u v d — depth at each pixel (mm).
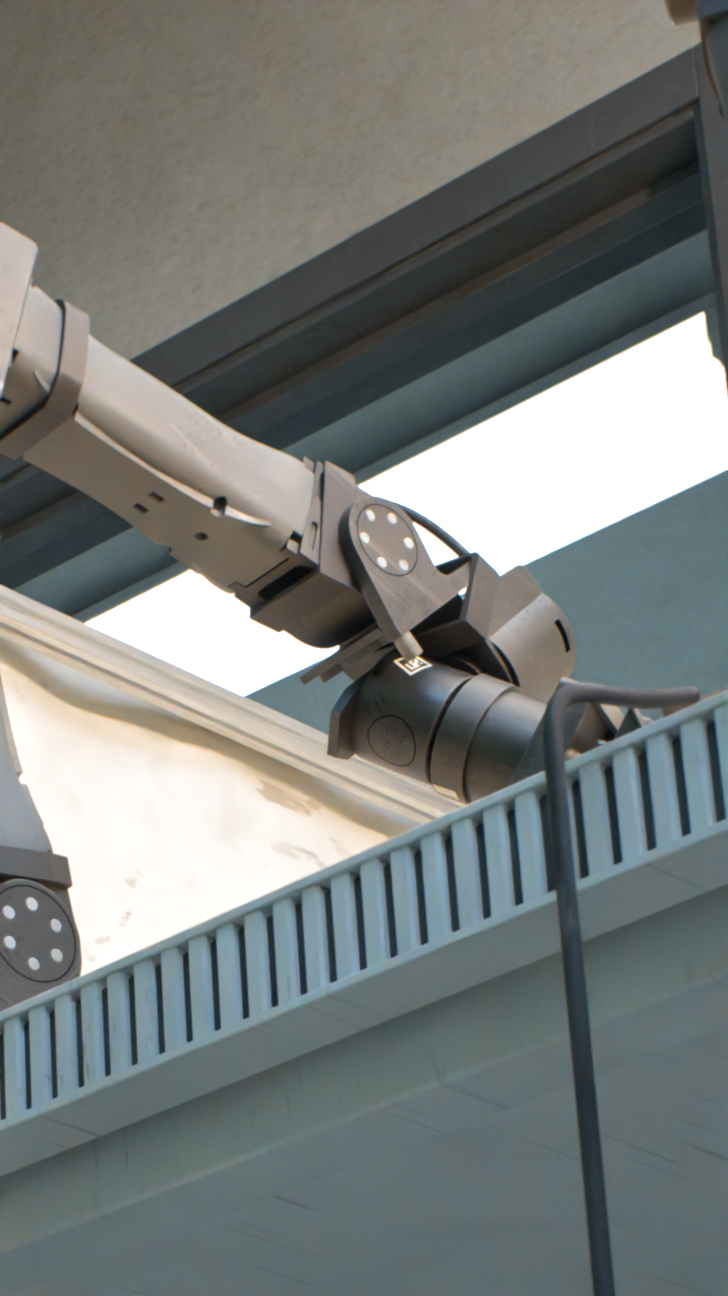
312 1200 1365
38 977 1505
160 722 2232
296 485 1719
